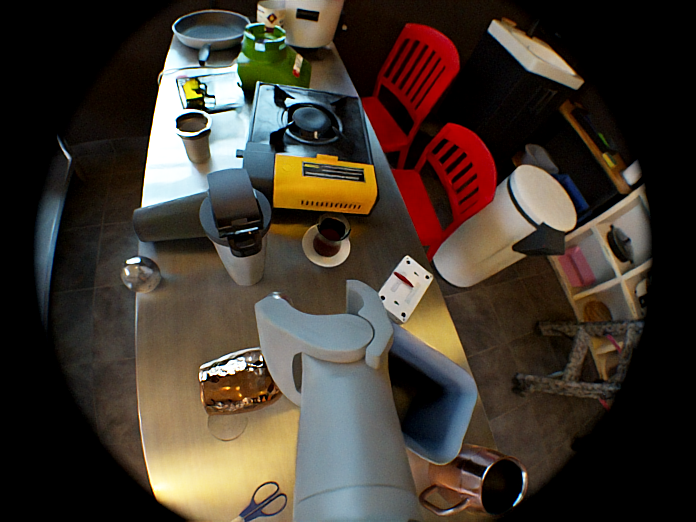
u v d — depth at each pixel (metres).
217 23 0.864
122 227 1.254
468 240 1.313
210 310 0.456
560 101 1.389
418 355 0.381
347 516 0.097
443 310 0.567
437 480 0.379
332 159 0.540
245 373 0.349
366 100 1.475
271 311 0.225
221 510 0.329
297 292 0.508
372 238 0.605
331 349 0.179
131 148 1.447
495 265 1.293
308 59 0.880
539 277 1.787
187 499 0.323
